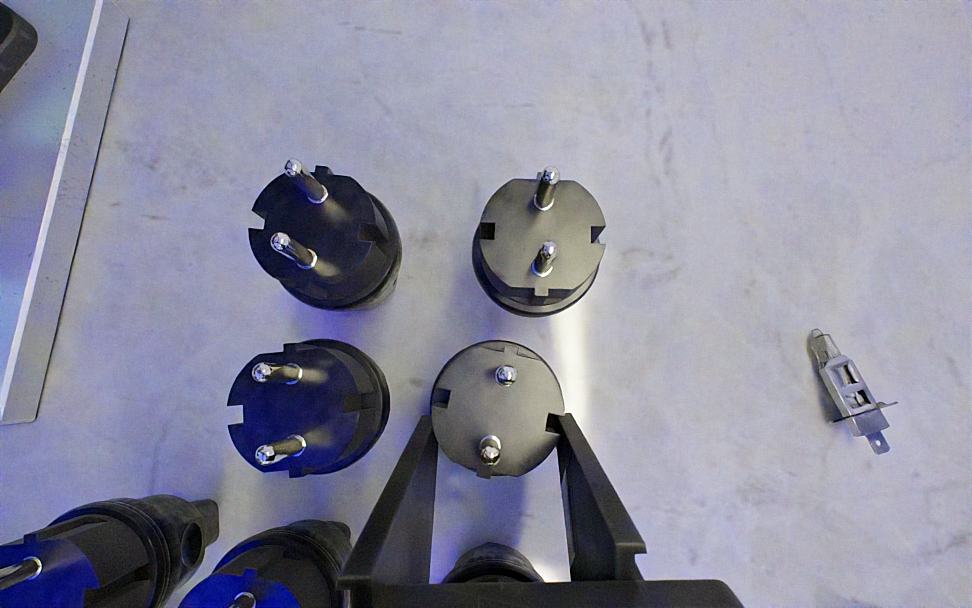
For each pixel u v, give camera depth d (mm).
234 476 209
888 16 236
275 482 209
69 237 216
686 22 235
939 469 210
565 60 233
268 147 227
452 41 234
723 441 211
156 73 232
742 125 229
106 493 208
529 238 141
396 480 100
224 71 232
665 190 225
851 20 235
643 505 208
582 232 142
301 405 135
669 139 228
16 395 201
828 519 207
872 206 224
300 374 137
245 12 236
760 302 219
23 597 129
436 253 221
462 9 236
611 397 213
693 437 211
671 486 209
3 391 196
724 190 225
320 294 149
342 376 136
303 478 209
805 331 217
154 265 220
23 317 200
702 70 232
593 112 229
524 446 134
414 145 227
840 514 208
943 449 211
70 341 216
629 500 208
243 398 136
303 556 147
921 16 236
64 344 216
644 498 208
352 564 71
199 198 224
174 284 219
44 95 211
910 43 234
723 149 227
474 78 232
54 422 212
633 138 228
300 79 231
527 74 232
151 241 222
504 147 227
